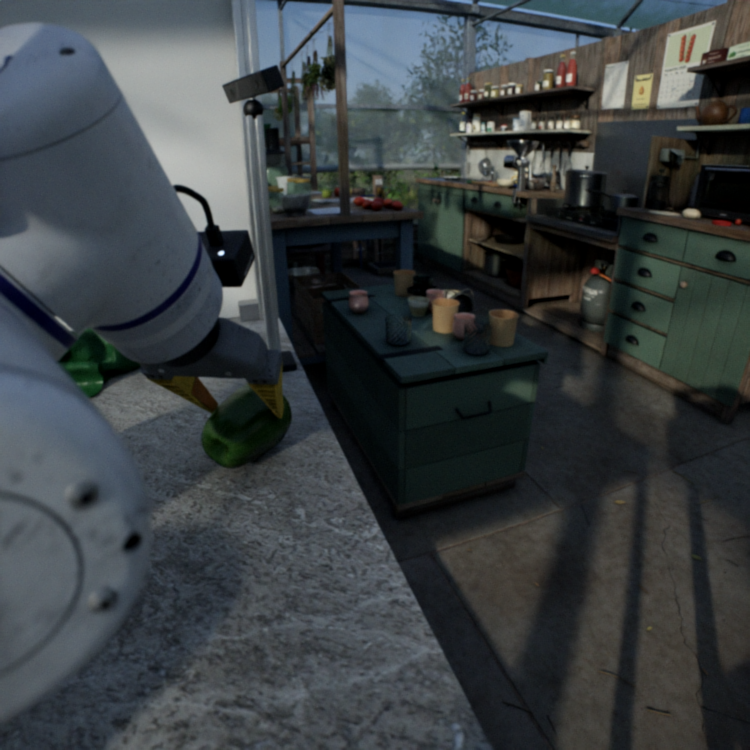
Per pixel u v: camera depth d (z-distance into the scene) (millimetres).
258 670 307
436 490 1581
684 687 1010
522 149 3152
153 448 561
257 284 956
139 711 276
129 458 119
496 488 1726
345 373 1944
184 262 283
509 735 947
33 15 684
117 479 112
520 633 1189
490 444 1580
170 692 289
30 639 103
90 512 107
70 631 110
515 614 1246
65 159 186
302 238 2135
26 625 101
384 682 299
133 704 280
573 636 1166
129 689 290
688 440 1978
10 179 178
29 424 93
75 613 110
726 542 1419
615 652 1110
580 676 1061
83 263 221
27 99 168
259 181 648
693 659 1071
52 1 684
